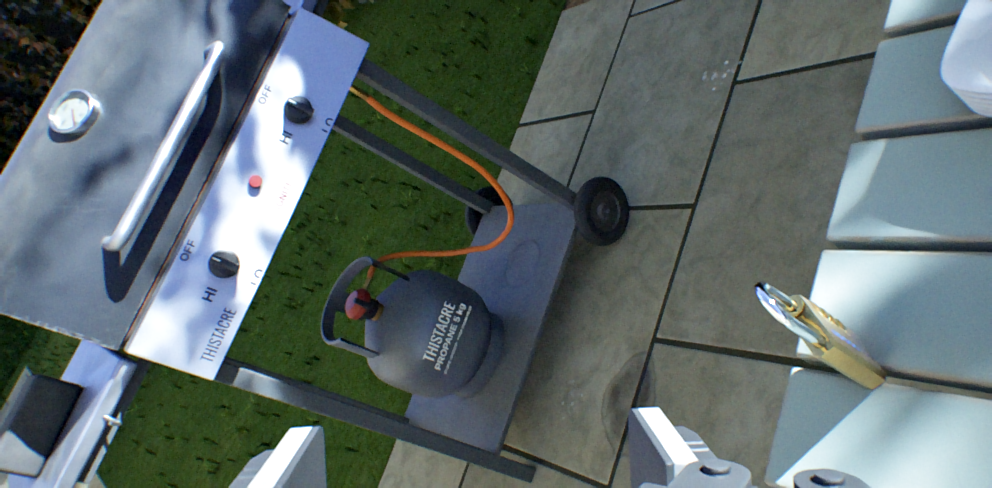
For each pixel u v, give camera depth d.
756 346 1.364
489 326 1.689
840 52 1.516
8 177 1.222
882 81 0.509
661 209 1.708
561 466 1.601
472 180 2.438
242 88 1.274
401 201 2.779
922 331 0.419
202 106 1.241
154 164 1.143
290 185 1.261
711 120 1.710
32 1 5.960
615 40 2.156
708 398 1.394
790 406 0.457
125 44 1.243
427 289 1.627
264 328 3.260
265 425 2.815
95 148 1.191
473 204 1.996
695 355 1.457
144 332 1.158
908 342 0.422
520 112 2.392
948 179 0.446
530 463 1.672
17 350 8.417
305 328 2.932
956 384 0.403
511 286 1.801
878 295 0.446
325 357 2.687
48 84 8.169
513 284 1.798
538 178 1.656
